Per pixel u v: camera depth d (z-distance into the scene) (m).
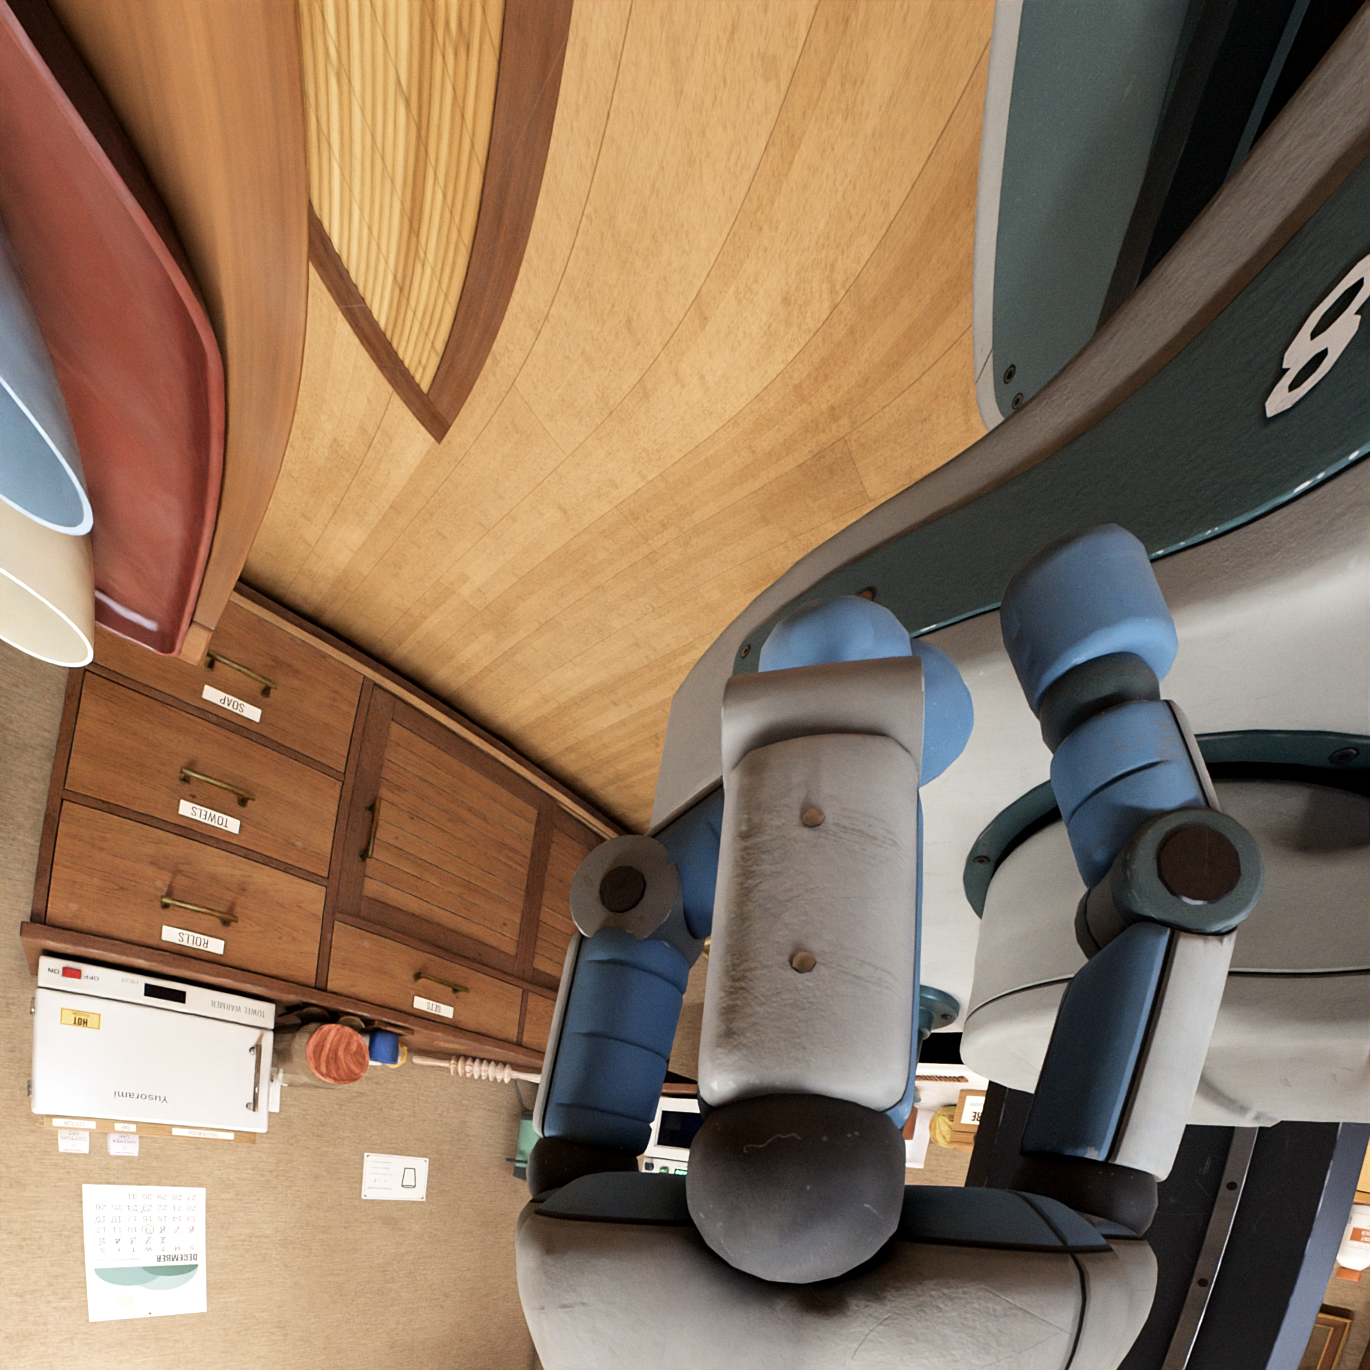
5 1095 0.997
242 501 0.210
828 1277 0.055
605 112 0.388
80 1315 1.198
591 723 1.177
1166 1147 0.076
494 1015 1.404
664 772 0.210
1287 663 0.083
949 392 0.469
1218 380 0.075
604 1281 0.060
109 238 0.154
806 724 0.051
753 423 0.520
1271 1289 0.272
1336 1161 0.251
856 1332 0.056
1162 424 0.079
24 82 0.143
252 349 0.166
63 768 0.674
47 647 0.236
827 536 0.660
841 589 0.128
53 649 0.237
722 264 0.422
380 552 0.737
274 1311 1.558
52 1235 1.123
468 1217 1.986
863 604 0.065
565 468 0.595
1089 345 0.085
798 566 0.140
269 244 0.150
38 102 0.144
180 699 0.751
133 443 0.190
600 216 0.414
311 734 0.920
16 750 0.824
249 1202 1.440
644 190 0.404
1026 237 0.307
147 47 0.137
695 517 0.657
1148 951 0.072
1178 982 0.071
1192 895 0.068
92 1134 1.140
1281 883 0.109
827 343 0.451
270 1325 1.558
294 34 0.130
